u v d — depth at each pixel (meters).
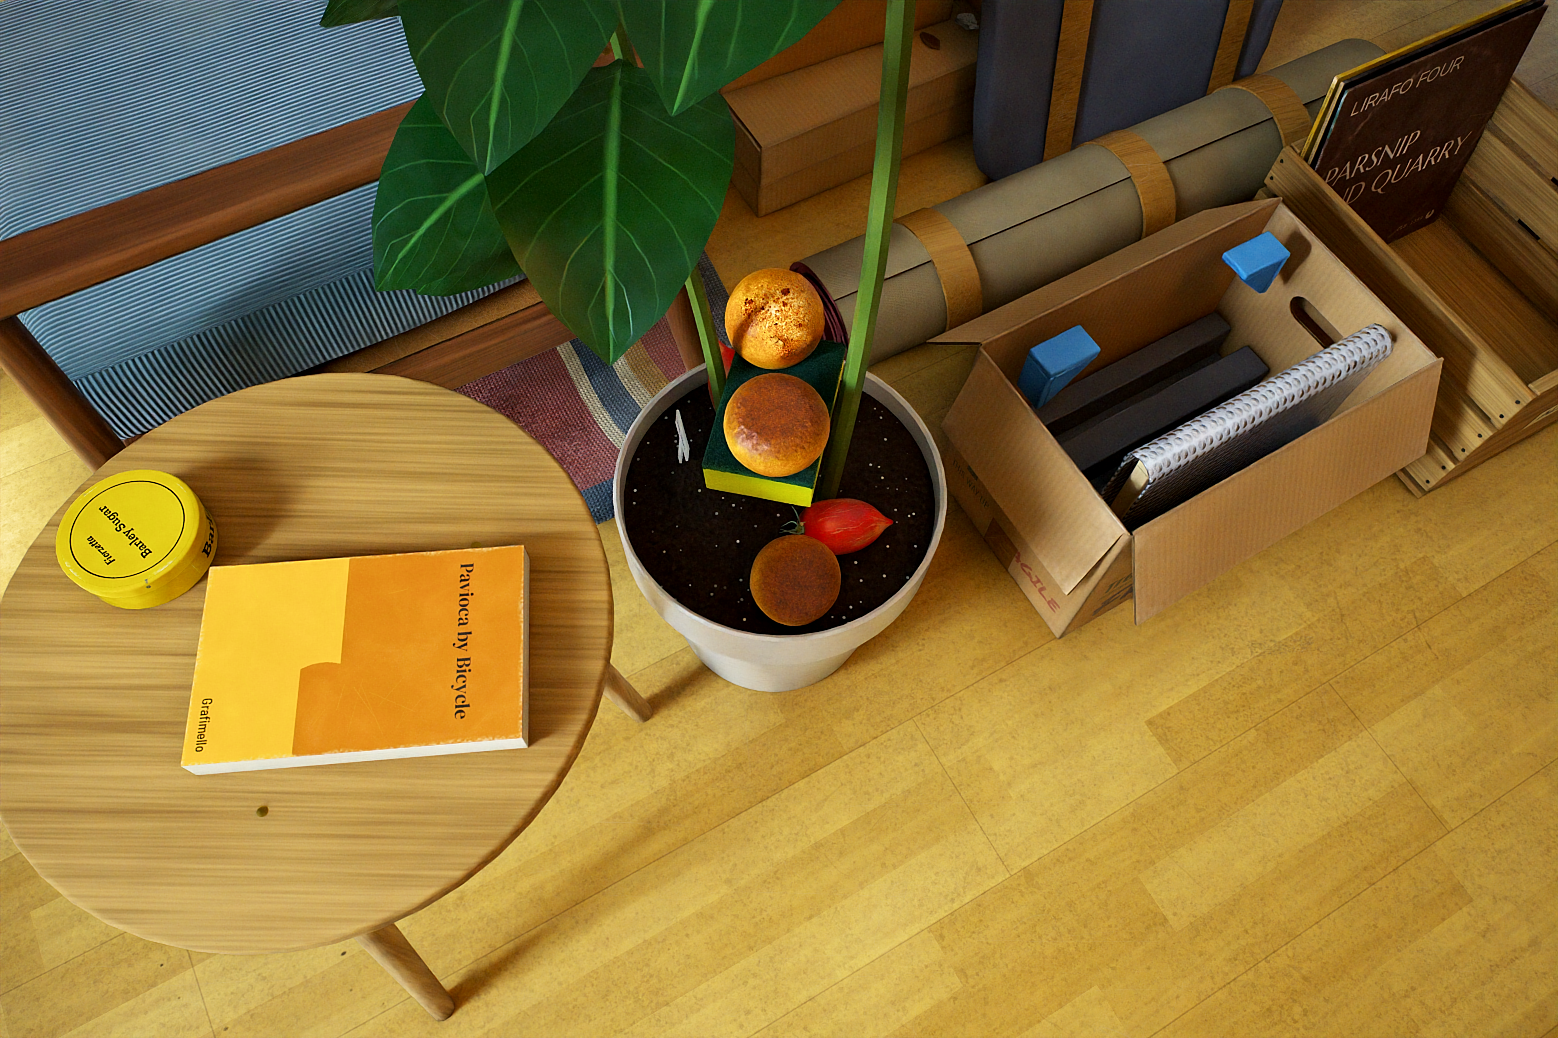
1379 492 1.381
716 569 1.019
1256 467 1.075
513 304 1.102
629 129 0.532
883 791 1.193
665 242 0.521
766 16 0.357
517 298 1.105
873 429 1.093
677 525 1.038
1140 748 1.224
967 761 1.211
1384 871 1.174
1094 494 1.060
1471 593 1.323
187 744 0.667
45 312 0.938
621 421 1.380
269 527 0.757
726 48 0.362
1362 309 1.198
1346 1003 1.114
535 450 0.791
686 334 1.188
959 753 1.214
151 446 0.782
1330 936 1.142
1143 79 1.561
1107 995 1.109
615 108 0.539
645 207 0.523
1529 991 1.125
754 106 1.445
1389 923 1.150
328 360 1.041
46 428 1.356
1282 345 1.325
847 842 1.168
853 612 1.006
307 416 0.797
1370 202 1.425
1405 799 1.209
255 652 0.694
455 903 1.127
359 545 0.753
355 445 0.788
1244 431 1.100
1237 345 1.393
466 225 0.578
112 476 0.734
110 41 1.081
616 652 1.253
